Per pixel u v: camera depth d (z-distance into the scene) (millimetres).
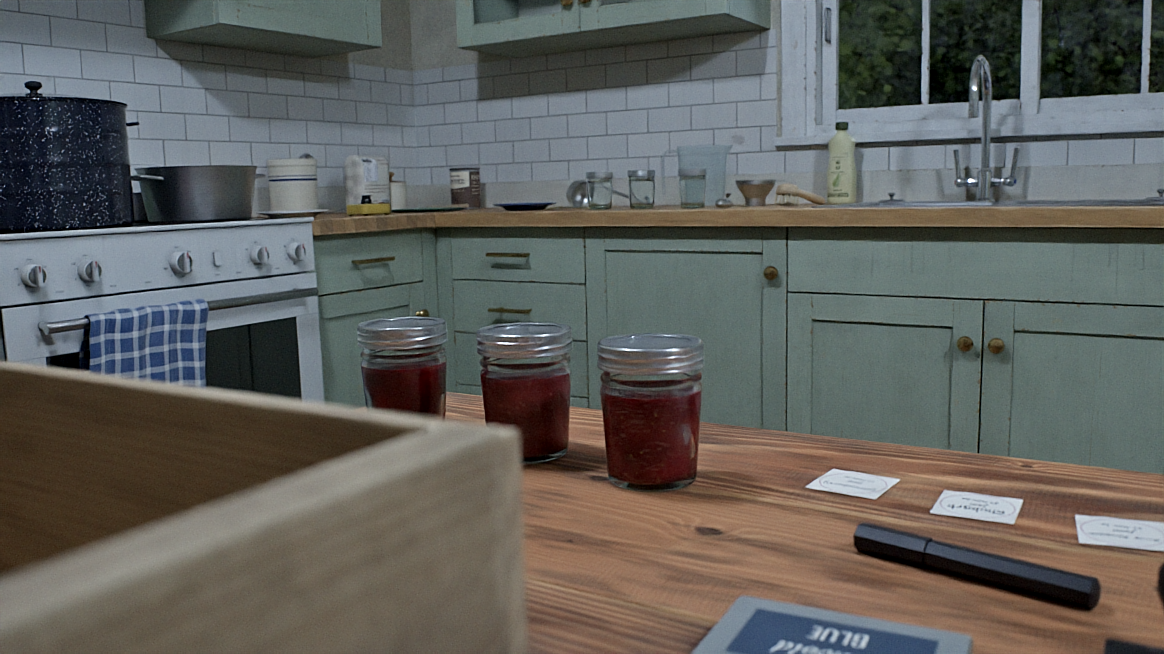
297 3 2626
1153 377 1844
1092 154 2343
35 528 356
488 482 231
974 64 2233
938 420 2081
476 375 2759
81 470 334
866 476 672
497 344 711
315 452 271
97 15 2442
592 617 463
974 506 602
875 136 2597
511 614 244
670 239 2366
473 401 954
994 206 1982
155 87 2602
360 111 3270
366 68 3282
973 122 2489
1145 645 375
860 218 2067
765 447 758
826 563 521
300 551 179
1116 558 513
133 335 1826
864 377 2158
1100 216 1816
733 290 2302
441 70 3407
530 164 3255
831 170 2614
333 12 2740
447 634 220
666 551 546
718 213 2245
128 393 313
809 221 2130
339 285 2464
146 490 315
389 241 2613
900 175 2592
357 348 2542
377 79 3330
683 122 2930
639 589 495
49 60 2342
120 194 1891
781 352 2249
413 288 2707
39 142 1744
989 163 2393
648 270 2420
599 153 3104
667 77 2938
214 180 2113
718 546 551
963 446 2052
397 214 2663
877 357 2136
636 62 2988
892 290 2090
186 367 1940
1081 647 416
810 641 397
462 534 223
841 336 2174
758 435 795
